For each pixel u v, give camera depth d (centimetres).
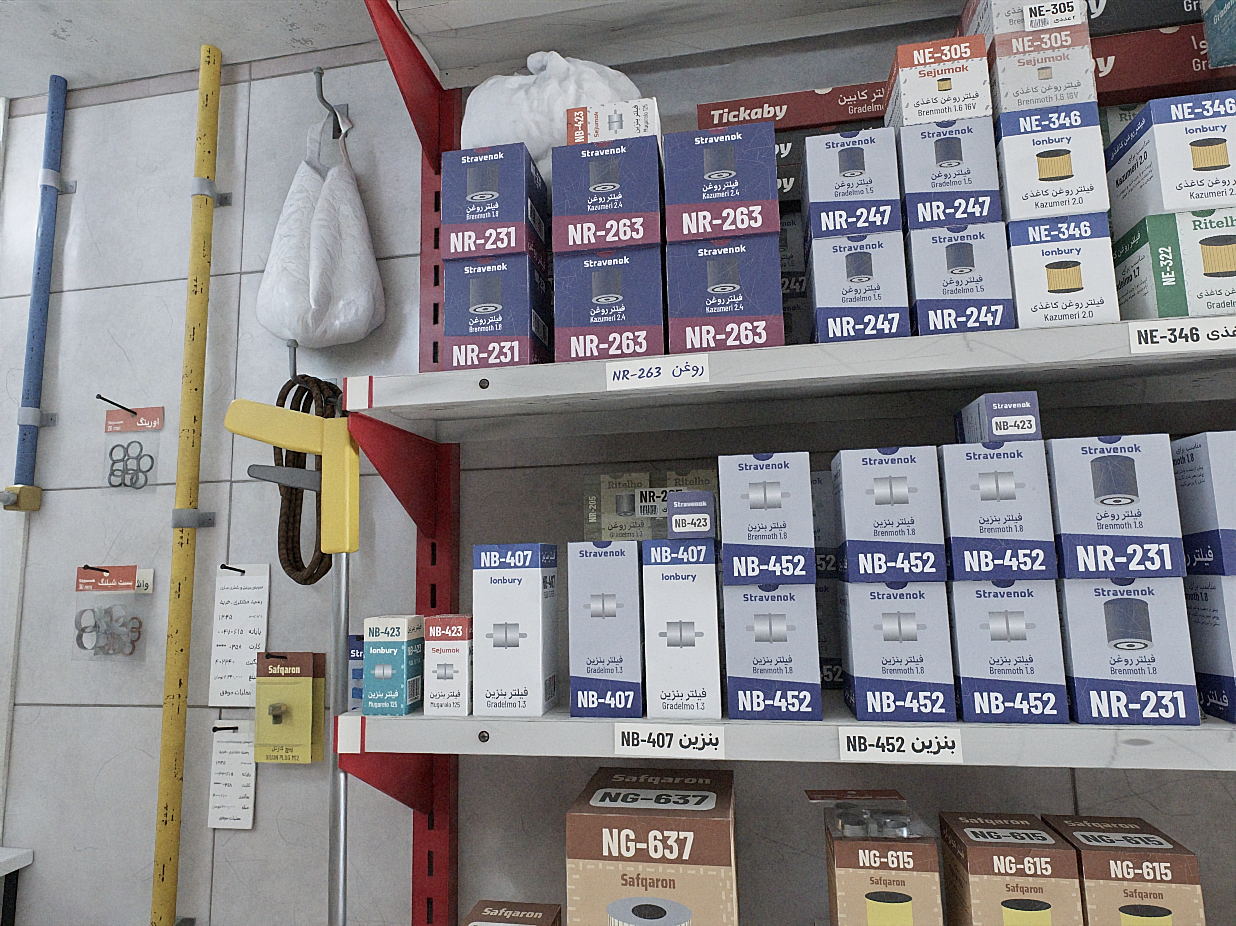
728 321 62.2
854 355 59.4
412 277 93.4
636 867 59.3
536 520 86.3
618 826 59.9
